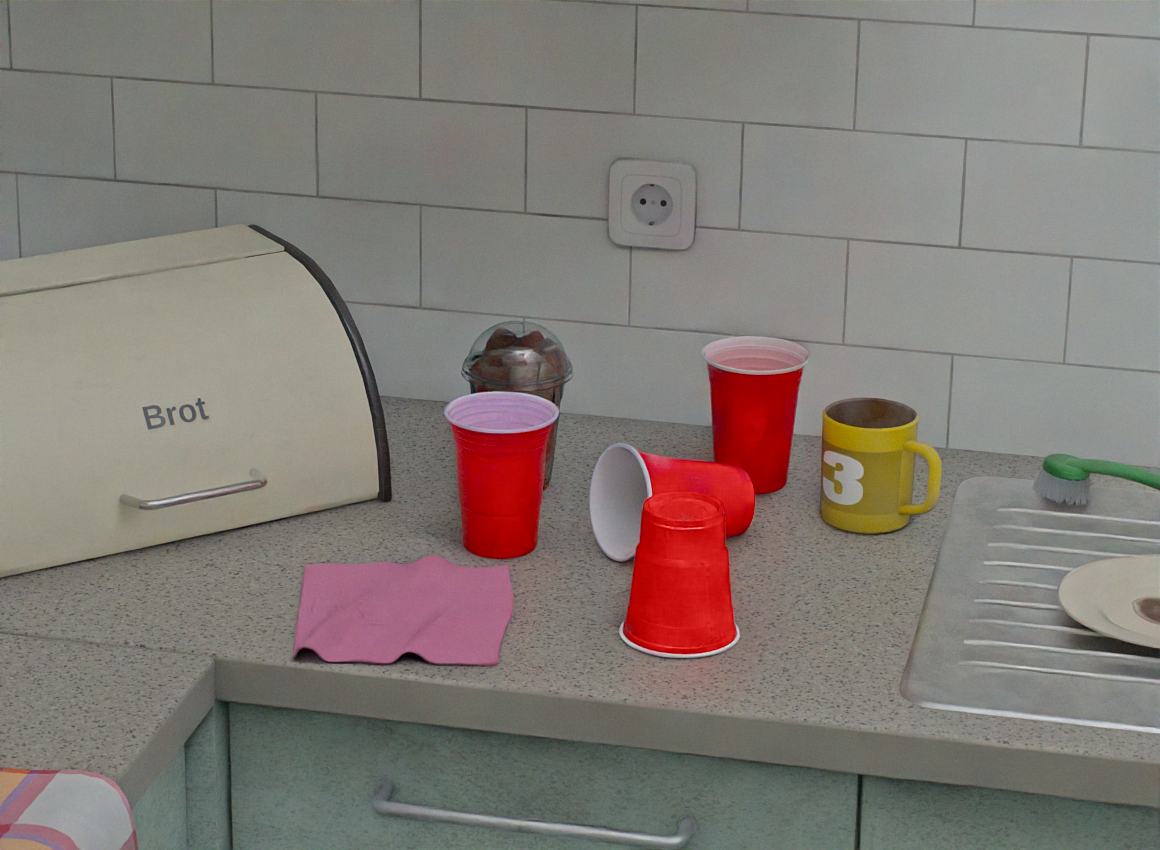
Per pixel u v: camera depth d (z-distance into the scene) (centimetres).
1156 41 265.4
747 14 272.6
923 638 241.0
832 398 282.9
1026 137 270.7
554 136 280.4
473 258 286.2
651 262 282.4
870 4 269.9
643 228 280.3
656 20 274.7
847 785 231.4
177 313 262.3
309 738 240.4
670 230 279.8
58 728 224.5
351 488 265.2
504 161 282.3
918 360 279.8
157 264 269.1
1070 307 275.0
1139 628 242.3
